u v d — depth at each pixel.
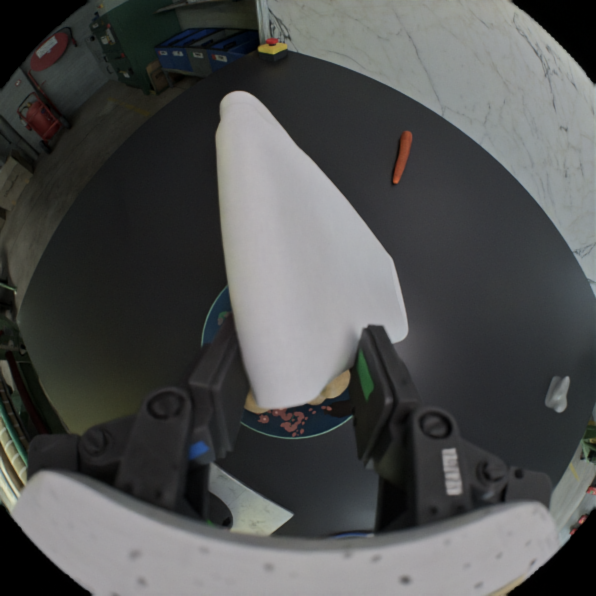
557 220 0.453
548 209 0.462
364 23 0.364
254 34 1.079
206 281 0.439
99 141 1.572
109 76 1.676
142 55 1.179
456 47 0.284
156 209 0.468
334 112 0.516
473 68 0.310
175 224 0.461
